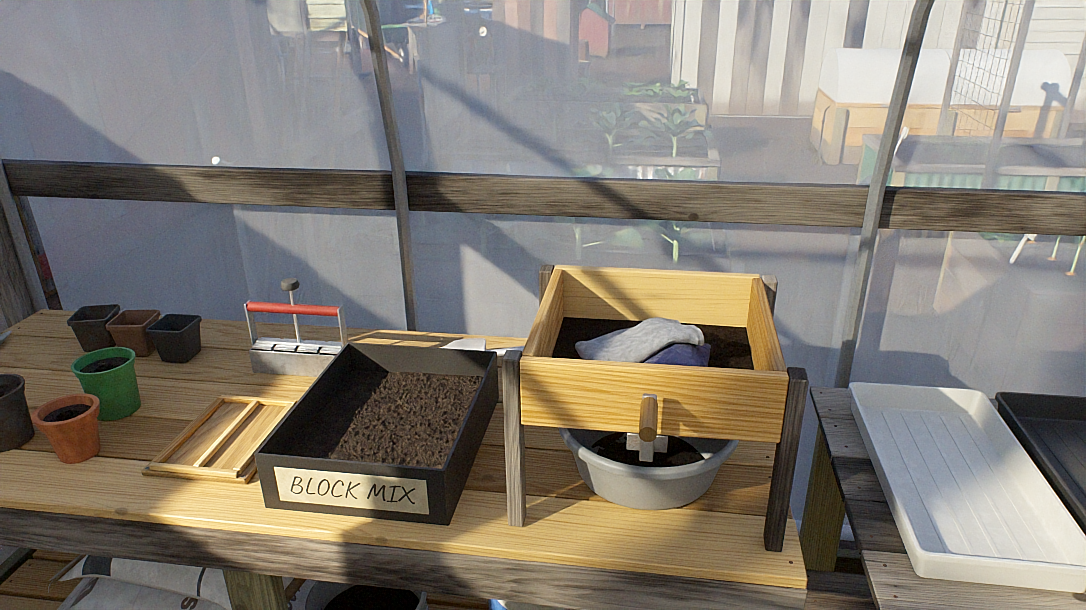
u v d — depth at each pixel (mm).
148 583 1671
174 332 1694
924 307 4061
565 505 1283
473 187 1830
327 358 1657
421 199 1863
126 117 4794
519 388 1122
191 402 1593
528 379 1108
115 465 1396
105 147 4628
